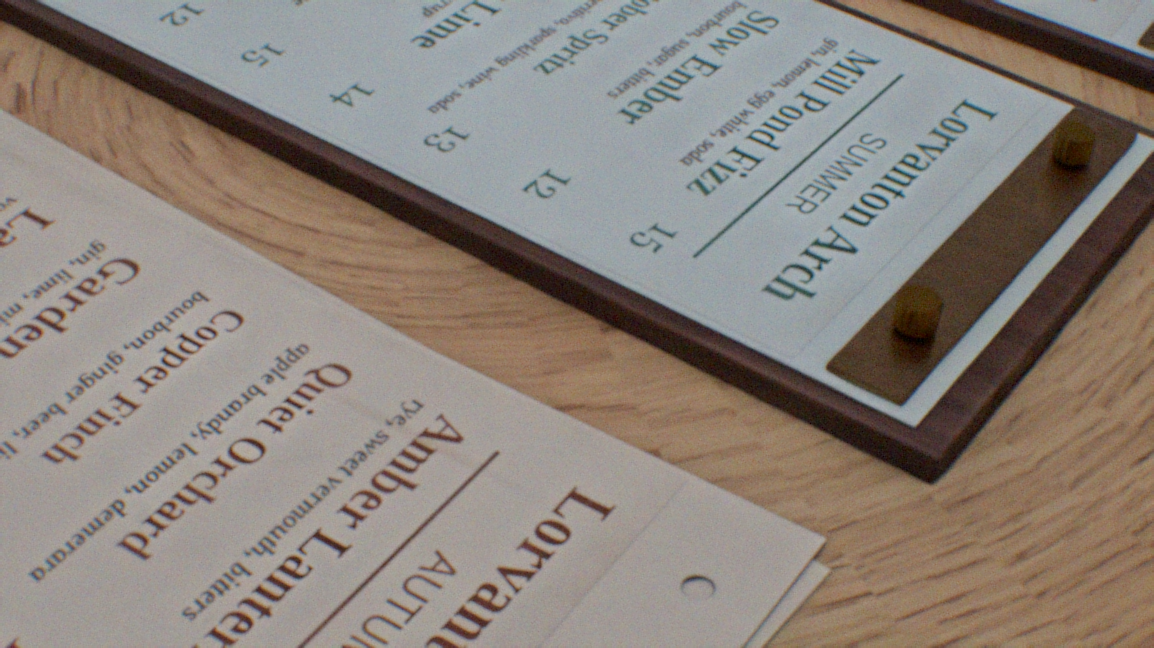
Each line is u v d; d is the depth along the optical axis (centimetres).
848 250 41.9
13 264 41.1
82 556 34.7
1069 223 43.1
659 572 35.2
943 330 39.6
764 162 44.2
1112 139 45.5
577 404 38.8
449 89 45.9
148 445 37.0
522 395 38.7
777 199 43.2
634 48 47.7
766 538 36.0
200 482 36.3
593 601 34.6
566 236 41.7
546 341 40.3
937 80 47.4
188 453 36.9
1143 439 38.8
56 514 35.5
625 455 37.5
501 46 47.5
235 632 33.6
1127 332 41.4
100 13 47.9
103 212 42.6
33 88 46.6
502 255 41.7
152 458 36.8
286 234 42.6
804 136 45.1
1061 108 46.7
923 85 47.1
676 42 48.0
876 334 39.4
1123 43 49.3
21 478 36.1
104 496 35.9
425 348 39.7
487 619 34.1
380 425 37.8
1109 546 36.4
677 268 41.1
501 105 45.5
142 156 44.6
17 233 41.9
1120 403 39.6
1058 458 38.3
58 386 38.2
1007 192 43.5
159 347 39.2
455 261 42.1
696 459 37.8
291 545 35.2
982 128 45.8
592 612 34.4
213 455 36.9
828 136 45.2
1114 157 44.9
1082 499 37.4
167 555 34.9
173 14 48.0
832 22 49.2
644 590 34.9
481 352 39.9
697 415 38.7
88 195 43.1
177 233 42.2
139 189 43.5
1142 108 48.4
